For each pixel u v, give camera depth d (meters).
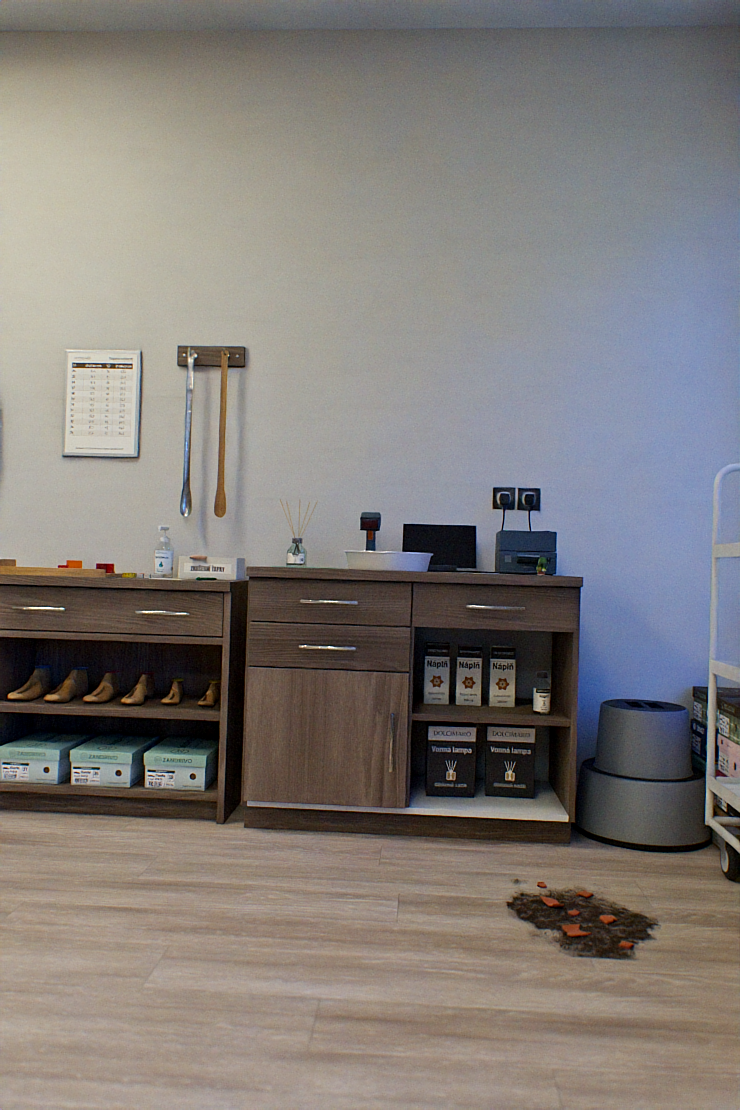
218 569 3.061
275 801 2.727
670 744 2.765
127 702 2.916
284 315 3.229
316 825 2.787
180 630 2.850
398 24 3.196
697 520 3.124
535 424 3.165
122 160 3.277
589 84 3.172
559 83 3.179
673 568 3.126
